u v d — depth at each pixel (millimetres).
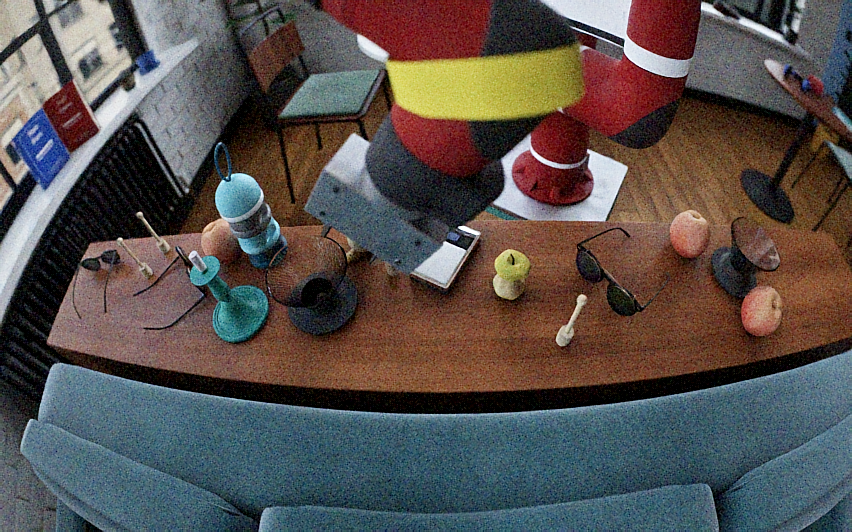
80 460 313
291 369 505
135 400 410
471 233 597
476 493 342
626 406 391
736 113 2151
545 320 523
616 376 464
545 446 364
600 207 838
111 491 293
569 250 590
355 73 1538
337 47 2193
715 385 523
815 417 305
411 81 216
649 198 1627
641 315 512
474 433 381
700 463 321
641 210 1584
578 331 509
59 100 746
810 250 544
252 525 326
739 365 442
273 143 2078
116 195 1125
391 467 364
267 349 525
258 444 381
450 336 521
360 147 335
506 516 316
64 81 882
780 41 1424
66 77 879
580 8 531
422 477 356
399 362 504
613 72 493
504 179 300
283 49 1374
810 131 2088
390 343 521
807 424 304
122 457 357
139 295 599
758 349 448
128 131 1158
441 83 205
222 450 376
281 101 2015
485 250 601
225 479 355
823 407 308
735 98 2113
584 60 525
